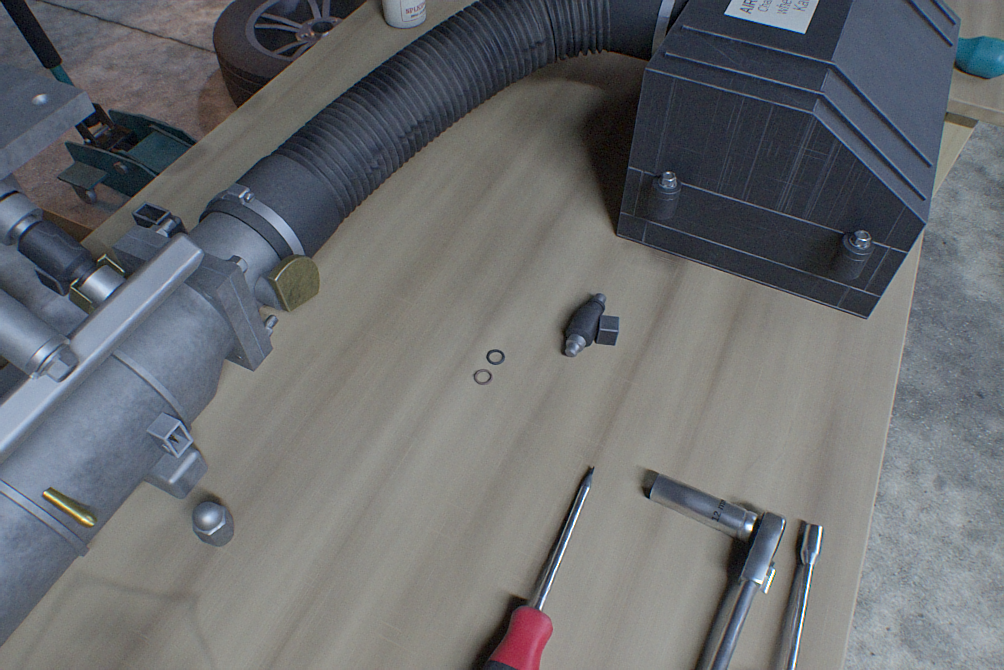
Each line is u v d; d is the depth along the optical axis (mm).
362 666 409
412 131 589
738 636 404
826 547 453
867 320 565
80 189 1856
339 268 597
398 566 445
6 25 2474
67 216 1882
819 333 557
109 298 350
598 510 468
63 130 353
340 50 799
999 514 1381
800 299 578
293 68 777
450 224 629
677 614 427
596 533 458
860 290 548
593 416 511
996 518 1376
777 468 486
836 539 456
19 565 372
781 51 503
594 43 619
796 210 522
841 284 552
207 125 2120
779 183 513
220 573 441
